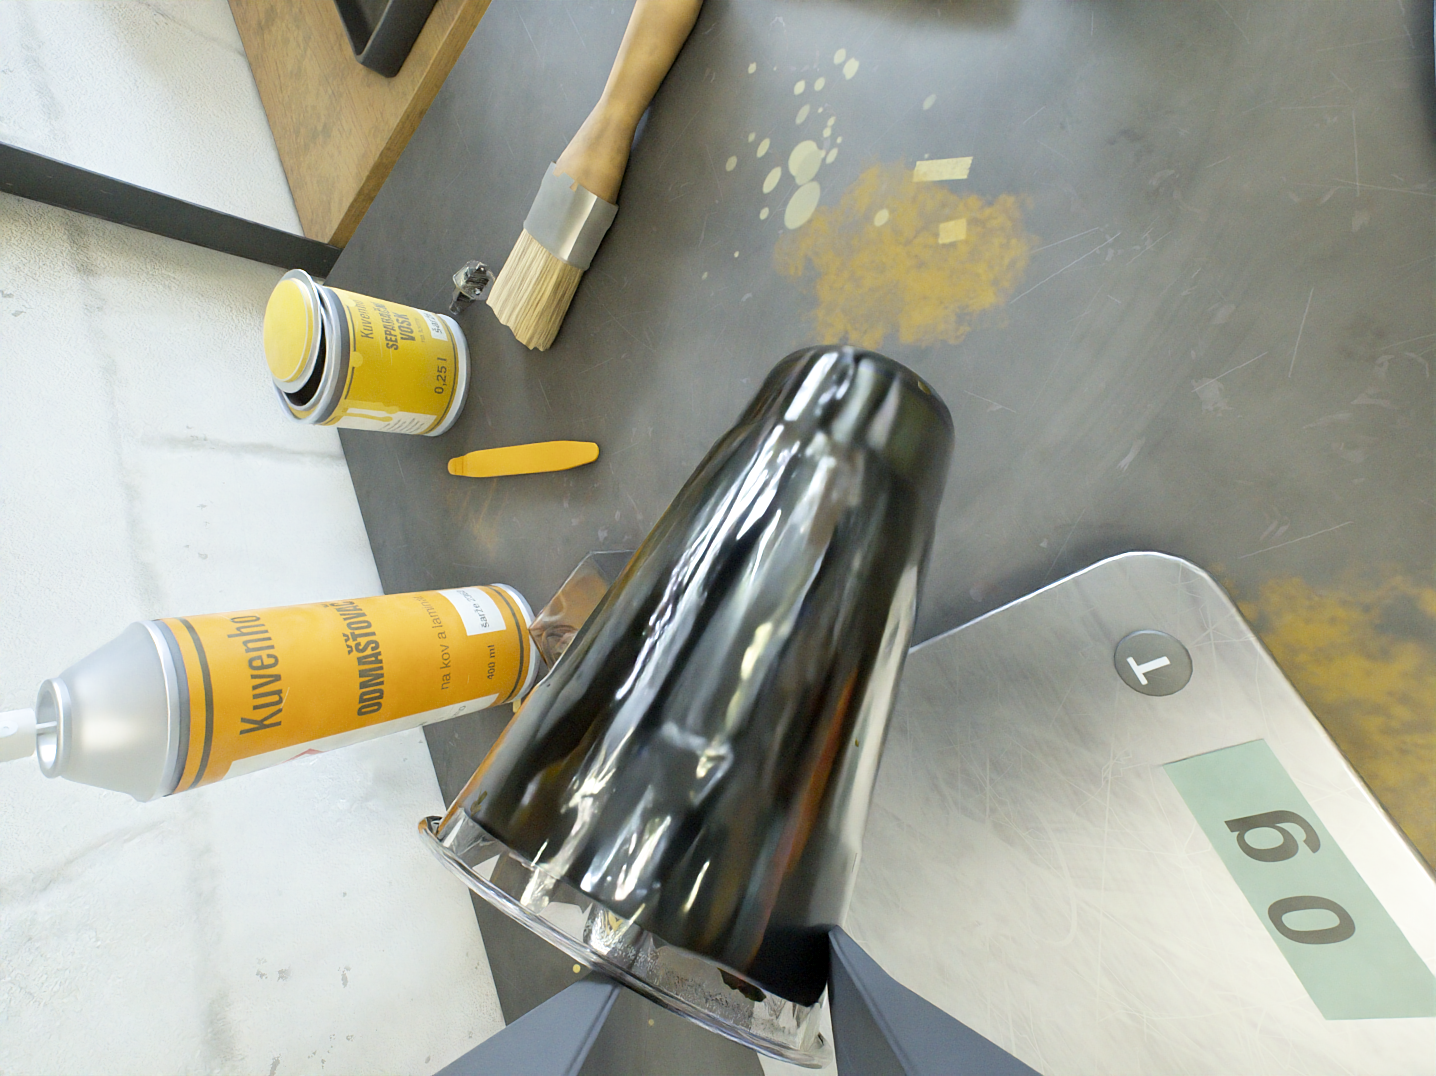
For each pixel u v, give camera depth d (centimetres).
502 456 38.1
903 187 24.9
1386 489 17.6
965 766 21.9
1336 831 16.8
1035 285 22.3
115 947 30.8
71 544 36.7
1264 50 19.0
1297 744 17.2
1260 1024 17.7
